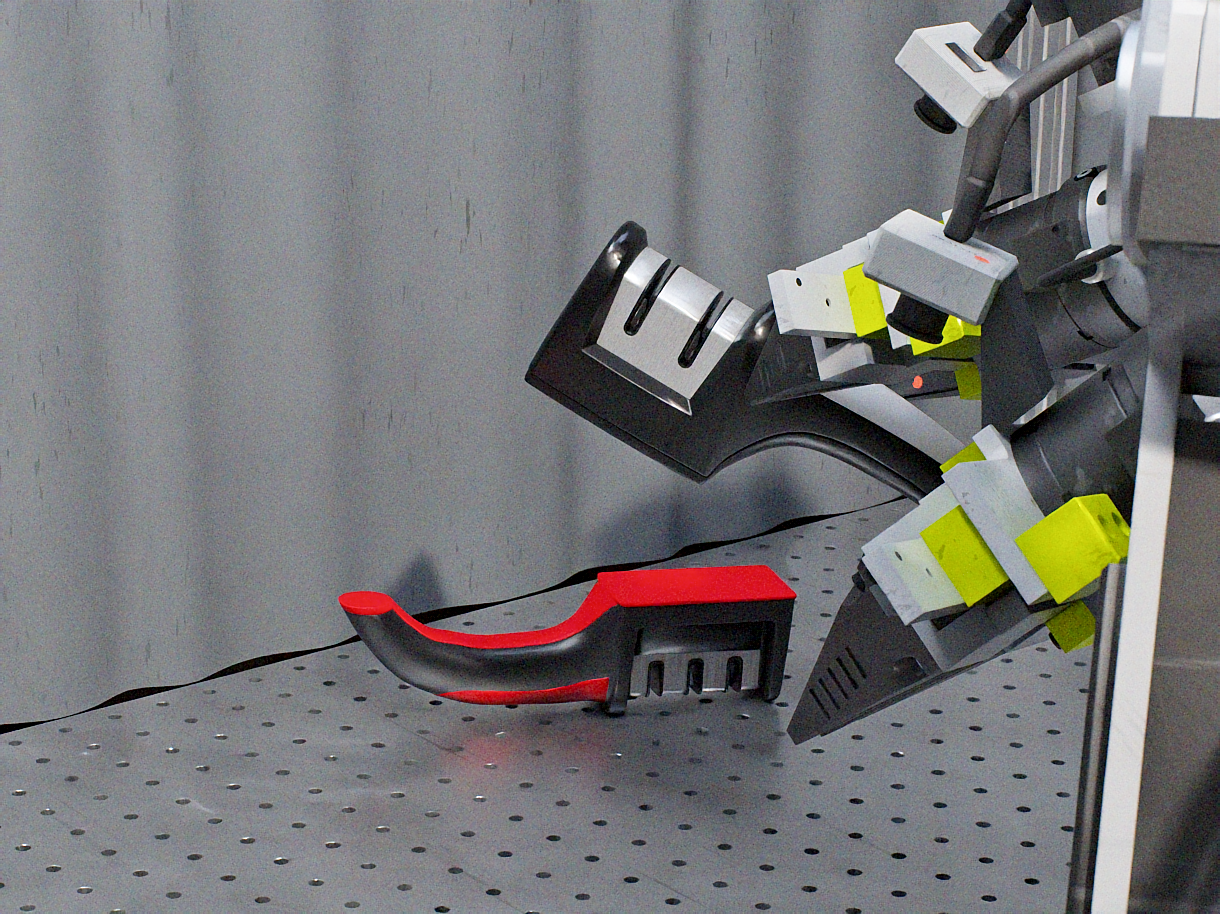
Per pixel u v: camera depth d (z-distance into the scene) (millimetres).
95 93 1224
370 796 1197
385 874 1124
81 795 1194
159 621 1306
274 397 1321
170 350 1271
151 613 1304
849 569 1491
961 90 944
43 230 1213
